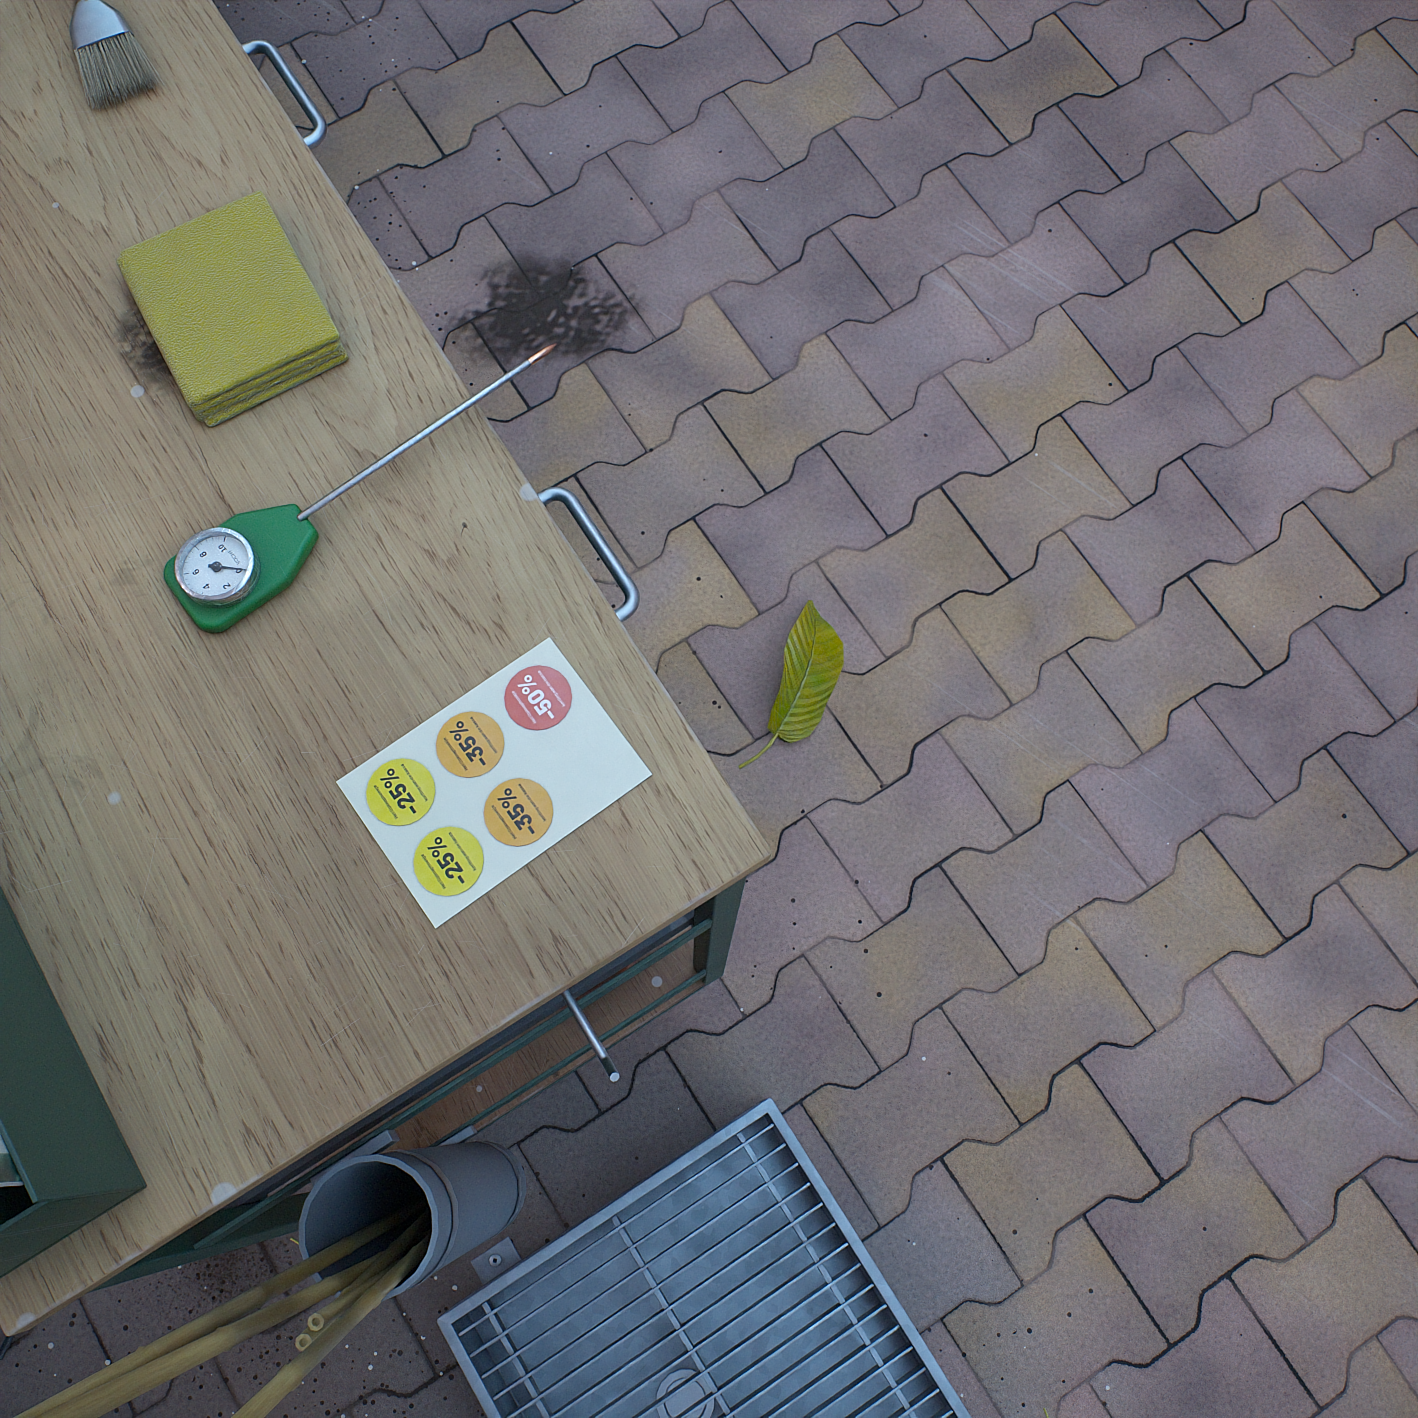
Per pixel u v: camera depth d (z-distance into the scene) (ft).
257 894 2.483
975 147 6.425
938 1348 4.905
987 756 5.553
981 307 6.170
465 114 6.466
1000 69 6.558
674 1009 5.251
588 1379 4.834
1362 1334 4.924
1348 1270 4.987
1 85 3.005
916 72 6.550
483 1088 4.578
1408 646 5.702
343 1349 4.894
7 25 3.053
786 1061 5.197
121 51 2.984
